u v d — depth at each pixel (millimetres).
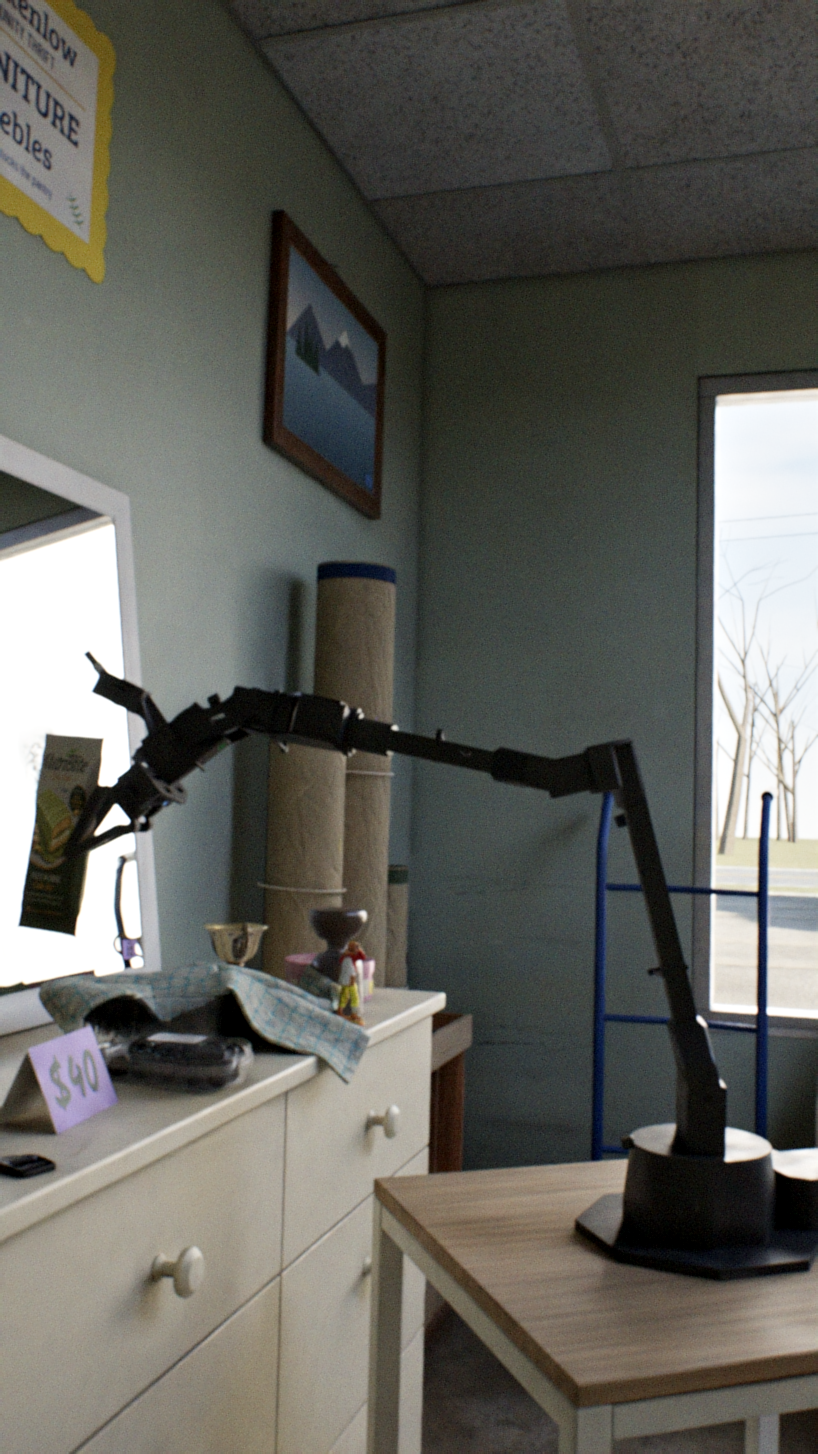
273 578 2300
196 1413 1072
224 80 2089
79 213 1667
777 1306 934
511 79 2285
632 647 2994
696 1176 1038
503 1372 2366
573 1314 912
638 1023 2924
